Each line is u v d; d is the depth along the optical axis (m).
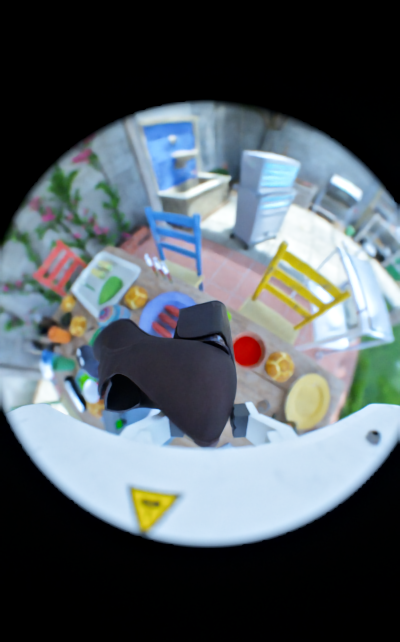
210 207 1.848
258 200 0.935
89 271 0.625
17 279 0.513
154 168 1.098
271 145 1.146
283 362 0.409
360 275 0.517
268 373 0.425
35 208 0.355
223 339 0.099
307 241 1.672
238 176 2.579
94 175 0.663
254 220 1.155
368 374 1.017
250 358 0.438
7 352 0.573
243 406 0.076
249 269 1.481
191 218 0.548
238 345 0.453
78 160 0.372
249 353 0.443
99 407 0.375
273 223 1.334
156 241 0.802
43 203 0.434
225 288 1.407
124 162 0.786
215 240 1.645
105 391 0.087
